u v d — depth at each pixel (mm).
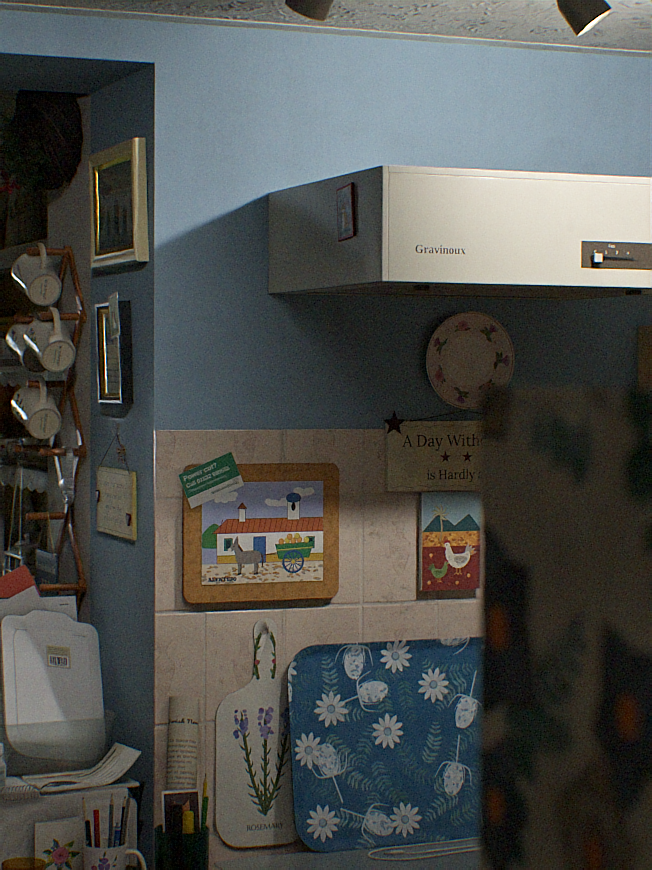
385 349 3642
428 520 3652
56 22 3397
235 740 3536
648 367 3793
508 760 887
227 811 3533
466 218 3143
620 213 3247
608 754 792
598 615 801
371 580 3634
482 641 911
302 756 3559
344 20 3467
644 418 761
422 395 3672
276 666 3569
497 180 3162
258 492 3525
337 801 3573
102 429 3783
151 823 3507
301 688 3575
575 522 824
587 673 814
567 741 835
